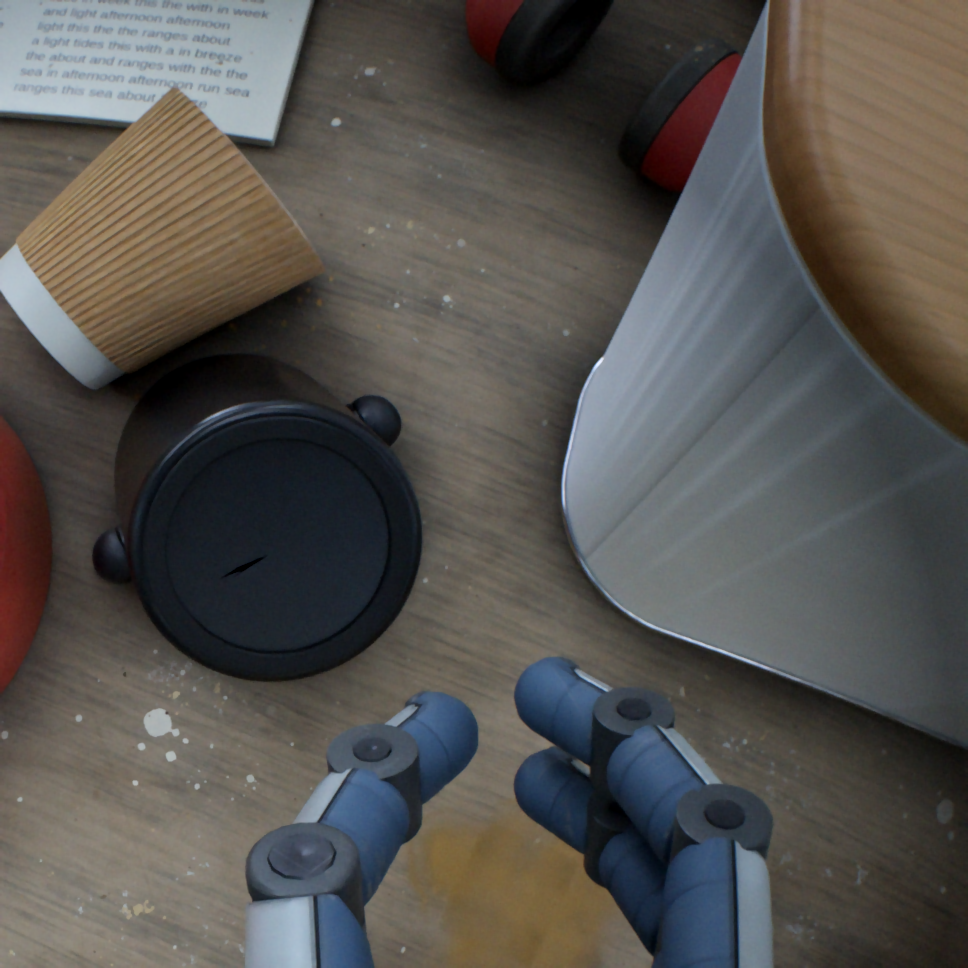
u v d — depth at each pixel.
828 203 0.151
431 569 0.474
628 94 0.443
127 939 0.506
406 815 0.219
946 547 0.213
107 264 0.418
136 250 0.413
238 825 0.494
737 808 0.174
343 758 0.225
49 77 0.496
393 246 0.472
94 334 0.436
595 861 0.220
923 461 0.178
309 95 0.477
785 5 0.151
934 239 0.145
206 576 0.405
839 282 0.157
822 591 0.296
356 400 0.450
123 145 0.410
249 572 0.405
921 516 0.204
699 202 0.229
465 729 0.232
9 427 0.502
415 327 0.472
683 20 0.433
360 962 0.185
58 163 0.505
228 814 0.495
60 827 0.511
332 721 0.485
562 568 0.461
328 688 0.485
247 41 0.475
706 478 0.276
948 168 0.142
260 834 0.492
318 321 0.481
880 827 0.431
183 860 0.500
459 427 0.469
